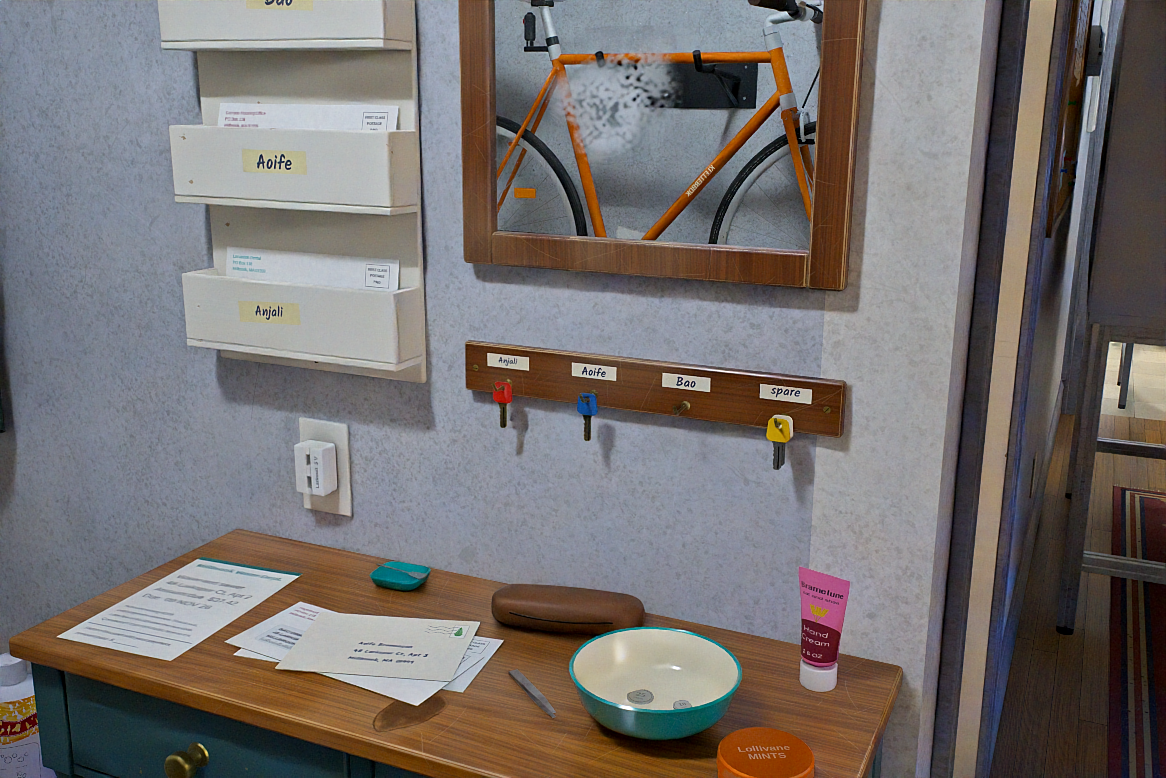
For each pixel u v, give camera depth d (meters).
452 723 0.976
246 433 1.383
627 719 0.912
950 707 1.220
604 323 1.143
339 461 1.323
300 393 1.333
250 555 1.330
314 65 1.210
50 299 1.475
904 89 0.973
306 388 1.327
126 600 1.210
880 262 1.013
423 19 1.154
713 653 1.014
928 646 1.095
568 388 1.162
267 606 1.197
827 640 1.021
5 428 1.568
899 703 1.099
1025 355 1.880
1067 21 1.811
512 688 1.034
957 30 0.945
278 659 1.080
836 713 0.997
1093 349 2.714
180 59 1.298
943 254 0.989
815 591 1.027
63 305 1.467
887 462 1.051
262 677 1.052
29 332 1.505
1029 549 3.114
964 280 1.030
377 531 1.330
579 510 1.205
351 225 1.236
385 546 1.330
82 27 1.349
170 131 1.247
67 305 1.464
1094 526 3.633
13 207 1.465
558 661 1.084
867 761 0.930
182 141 1.243
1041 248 1.901
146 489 1.478
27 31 1.387
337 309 1.205
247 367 1.359
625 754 0.932
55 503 1.560
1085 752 2.375
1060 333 4.092
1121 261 2.633
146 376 1.433
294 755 1.016
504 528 1.252
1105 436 4.610
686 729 0.916
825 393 1.047
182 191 1.259
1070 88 2.225
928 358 1.014
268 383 1.350
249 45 1.177
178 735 1.076
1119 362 5.922
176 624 1.156
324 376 1.312
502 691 1.029
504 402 1.182
